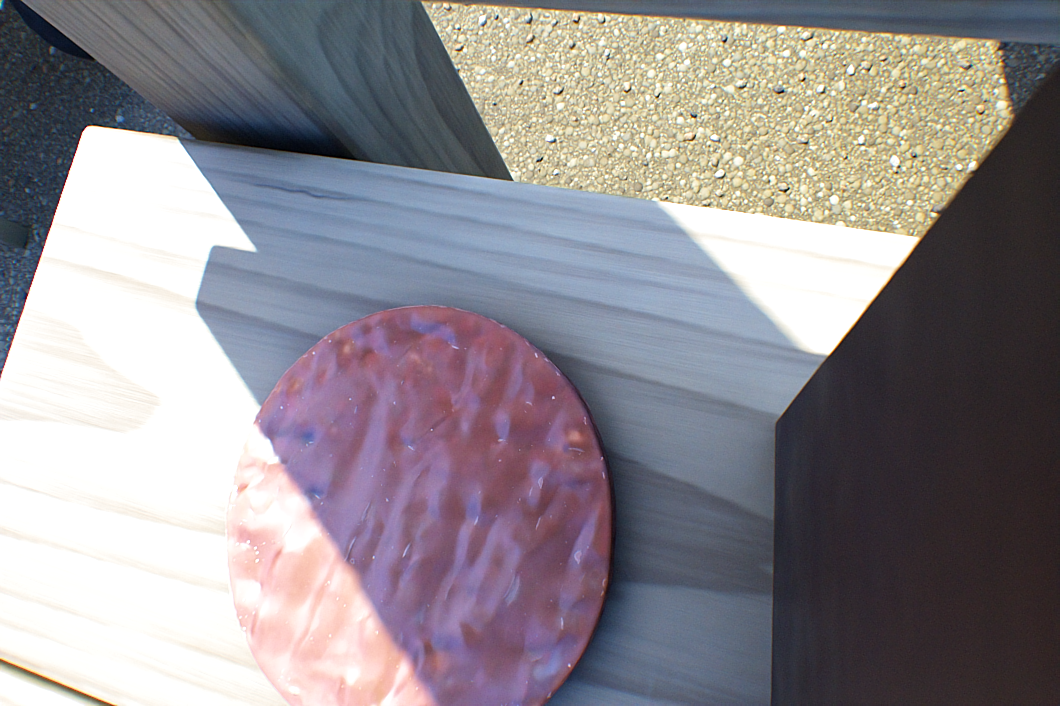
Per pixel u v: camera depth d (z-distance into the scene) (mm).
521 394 159
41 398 198
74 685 178
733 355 159
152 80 193
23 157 1468
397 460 162
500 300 174
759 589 147
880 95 1094
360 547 160
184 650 173
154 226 202
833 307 156
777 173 1105
